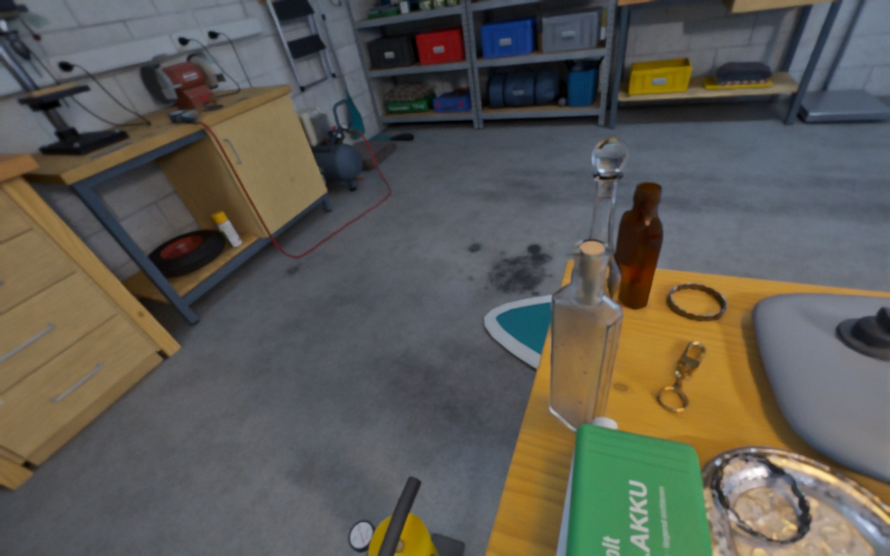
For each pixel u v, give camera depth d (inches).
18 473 50.50
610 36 105.73
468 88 145.90
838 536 10.93
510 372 53.21
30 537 45.14
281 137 84.00
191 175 79.47
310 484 45.05
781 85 101.62
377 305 68.93
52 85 65.96
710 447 13.43
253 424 52.88
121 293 58.48
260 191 80.95
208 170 76.25
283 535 41.13
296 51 106.27
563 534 11.12
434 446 46.42
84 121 70.45
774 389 14.05
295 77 112.48
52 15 64.82
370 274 76.86
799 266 60.75
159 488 47.54
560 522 12.33
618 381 16.02
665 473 10.77
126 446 53.20
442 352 57.93
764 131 100.99
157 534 43.20
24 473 51.04
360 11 134.14
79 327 53.78
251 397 56.68
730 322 17.55
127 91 75.79
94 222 73.78
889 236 62.99
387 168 121.13
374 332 63.57
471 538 38.27
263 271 83.90
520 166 106.97
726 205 76.99
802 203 73.68
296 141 87.94
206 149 72.34
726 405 14.53
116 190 76.31
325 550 39.39
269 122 80.71
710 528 11.19
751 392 14.78
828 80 107.83
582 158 104.93
